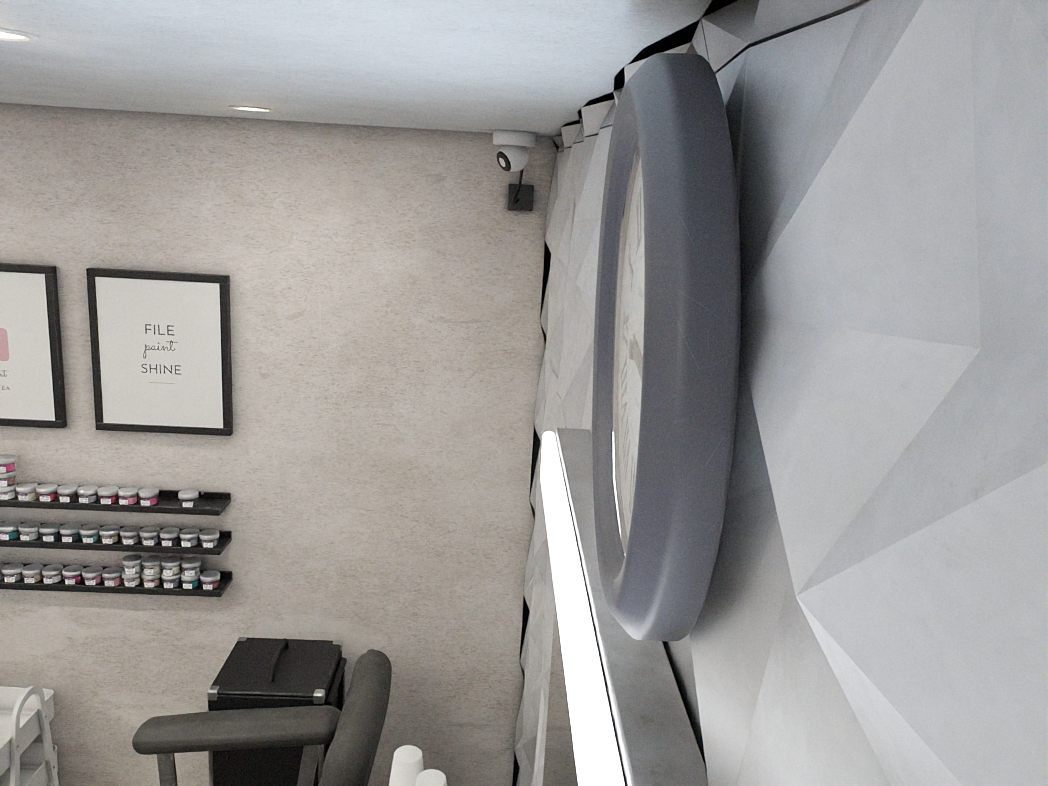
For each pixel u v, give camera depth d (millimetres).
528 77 1070
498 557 2639
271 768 2340
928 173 299
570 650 726
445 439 2553
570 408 1529
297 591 2650
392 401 2524
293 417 2528
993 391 258
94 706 2722
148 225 2398
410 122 2100
